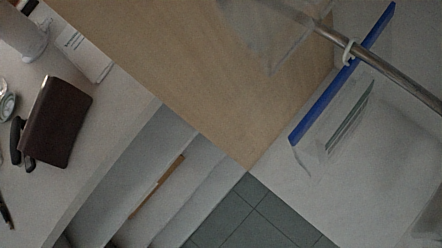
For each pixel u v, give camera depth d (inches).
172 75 13.36
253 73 18.37
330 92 11.77
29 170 25.76
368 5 17.54
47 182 25.00
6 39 27.21
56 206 23.93
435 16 13.58
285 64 20.77
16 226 24.84
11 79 31.73
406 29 16.53
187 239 56.90
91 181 24.10
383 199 24.03
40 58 30.73
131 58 11.08
